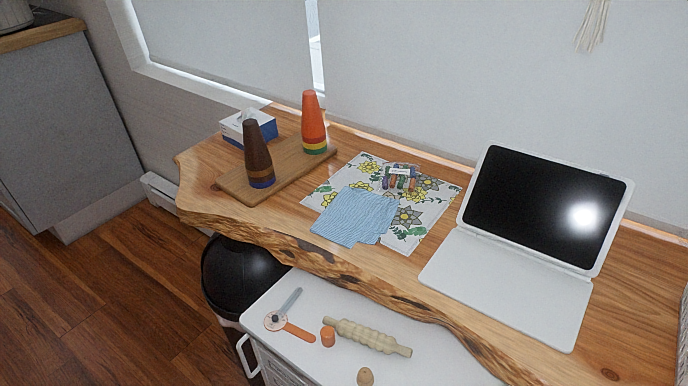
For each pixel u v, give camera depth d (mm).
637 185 821
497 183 829
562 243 766
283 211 956
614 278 766
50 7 1833
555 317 698
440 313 730
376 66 1049
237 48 1341
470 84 921
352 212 922
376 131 1160
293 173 1040
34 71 1639
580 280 755
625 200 730
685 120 717
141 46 1683
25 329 1625
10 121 1632
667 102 719
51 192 1844
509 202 816
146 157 2091
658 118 739
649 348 657
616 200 730
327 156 1104
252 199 967
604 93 770
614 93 760
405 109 1065
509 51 833
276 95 1344
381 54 1021
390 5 936
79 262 1893
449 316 720
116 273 1830
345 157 1118
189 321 1619
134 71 1673
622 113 770
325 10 1052
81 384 1439
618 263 793
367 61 1057
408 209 940
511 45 825
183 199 1008
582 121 820
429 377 729
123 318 1644
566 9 736
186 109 1581
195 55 1505
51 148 1783
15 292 1773
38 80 1660
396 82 1038
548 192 783
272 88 1341
